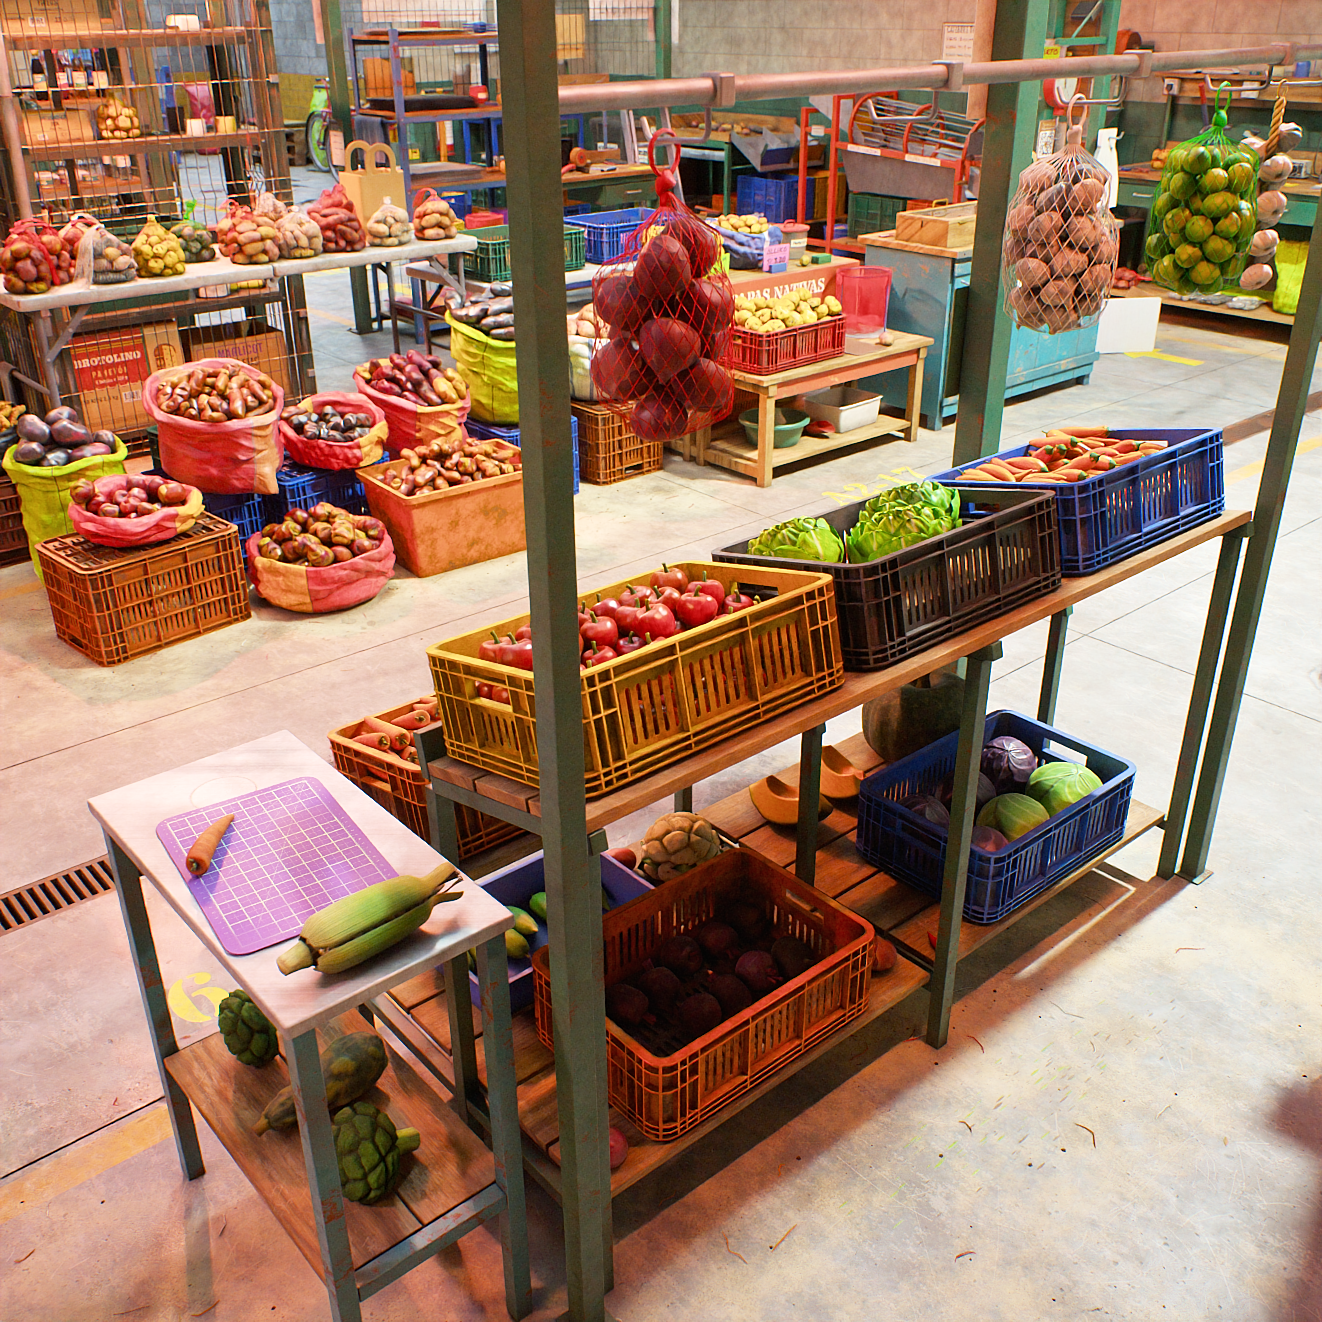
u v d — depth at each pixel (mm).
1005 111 2811
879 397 5868
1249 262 2411
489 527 4685
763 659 1931
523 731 1753
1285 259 7540
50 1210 2205
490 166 8204
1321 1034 2554
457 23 11144
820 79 1451
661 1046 2280
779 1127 2354
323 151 15947
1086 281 1970
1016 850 2559
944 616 2110
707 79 1357
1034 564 2245
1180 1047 2525
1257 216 2343
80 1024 2606
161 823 1871
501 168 7858
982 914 2583
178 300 5851
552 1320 2013
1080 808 2696
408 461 4784
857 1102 2406
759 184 10080
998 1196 2215
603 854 2666
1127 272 8197
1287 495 5303
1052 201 1945
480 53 7903
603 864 2668
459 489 4509
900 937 2564
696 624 1953
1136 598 4408
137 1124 2372
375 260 5094
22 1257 2122
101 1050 2541
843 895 2686
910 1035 2560
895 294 6057
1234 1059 2496
